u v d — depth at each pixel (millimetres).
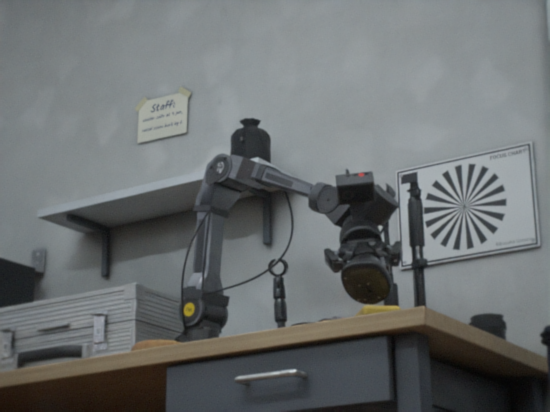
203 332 2436
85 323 2502
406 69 2694
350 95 2757
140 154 3055
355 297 2080
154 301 2502
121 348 2438
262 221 2801
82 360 2260
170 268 2913
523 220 2450
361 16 2795
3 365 2589
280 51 2896
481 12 2628
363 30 2782
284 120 2839
